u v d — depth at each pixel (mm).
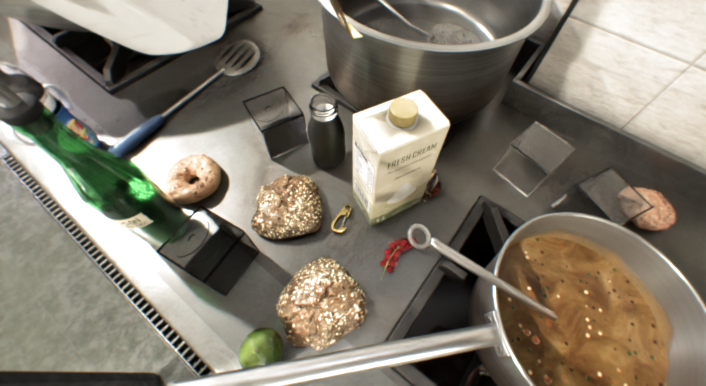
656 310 358
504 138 622
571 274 383
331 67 574
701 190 545
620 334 350
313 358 258
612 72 531
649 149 552
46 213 1344
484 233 881
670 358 335
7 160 1471
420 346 273
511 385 325
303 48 736
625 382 327
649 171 578
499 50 452
